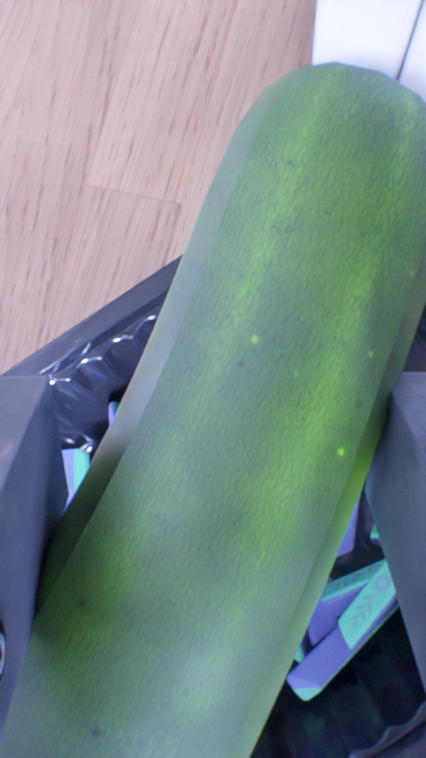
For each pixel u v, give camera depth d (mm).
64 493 110
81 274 245
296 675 195
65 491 110
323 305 87
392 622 211
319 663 197
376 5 184
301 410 87
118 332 194
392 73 213
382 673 194
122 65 257
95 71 257
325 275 86
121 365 205
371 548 219
